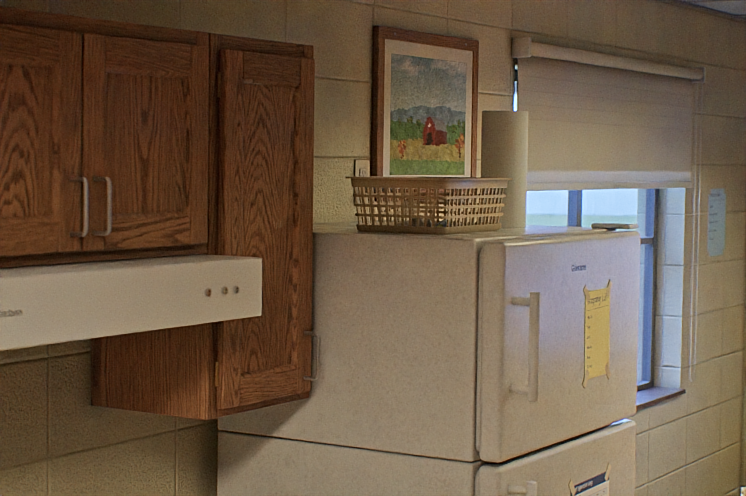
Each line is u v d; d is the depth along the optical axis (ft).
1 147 8.343
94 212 8.951
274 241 10.538
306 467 11.166
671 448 20.101
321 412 11.078
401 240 10.671
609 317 11.809
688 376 20.528
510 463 10.535
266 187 10.432
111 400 10.478
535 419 10.779
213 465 11.787
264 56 10.305
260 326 10.440
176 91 9.581
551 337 10.946
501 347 10.313
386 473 10.811
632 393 12.275
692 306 20.546
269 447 11.331
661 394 19.718
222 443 11.557
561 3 16.706
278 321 10.617
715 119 21.006
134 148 9.268
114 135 9.111
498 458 10.354
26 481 10.088
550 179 16.504
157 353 10.251
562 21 16.746
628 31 18.311
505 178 11.608
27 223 8.495
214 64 9.961
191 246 9.838
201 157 9.775
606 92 17.705
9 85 8.374
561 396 11.131
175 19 11.183
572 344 11.257
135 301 8.718
